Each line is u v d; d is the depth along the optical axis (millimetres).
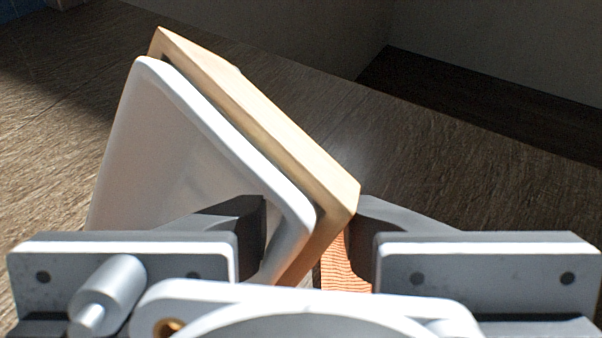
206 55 167
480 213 302
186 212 197
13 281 84
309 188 136
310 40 1344
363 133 359
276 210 166
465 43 1945
